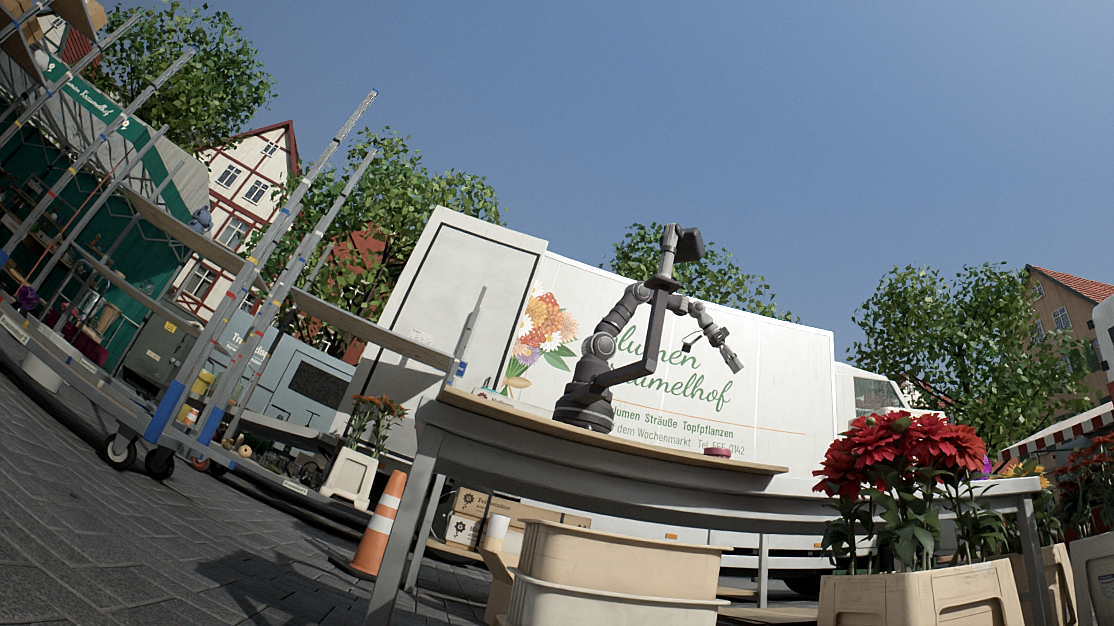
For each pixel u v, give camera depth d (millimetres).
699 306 1328
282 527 1298
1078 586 797
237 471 2470
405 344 2866
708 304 4927
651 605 407
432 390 3021
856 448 707
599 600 390
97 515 335
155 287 4184
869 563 609
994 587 512
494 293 3817
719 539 3203
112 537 306
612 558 436
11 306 710
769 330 5012
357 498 1960
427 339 3293
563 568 405
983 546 594
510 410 659
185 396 1702
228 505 1157
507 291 3878
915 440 705
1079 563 839
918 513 605
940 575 507
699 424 3940
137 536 382
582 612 372
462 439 671
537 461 704
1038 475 1143
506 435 686
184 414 3335
